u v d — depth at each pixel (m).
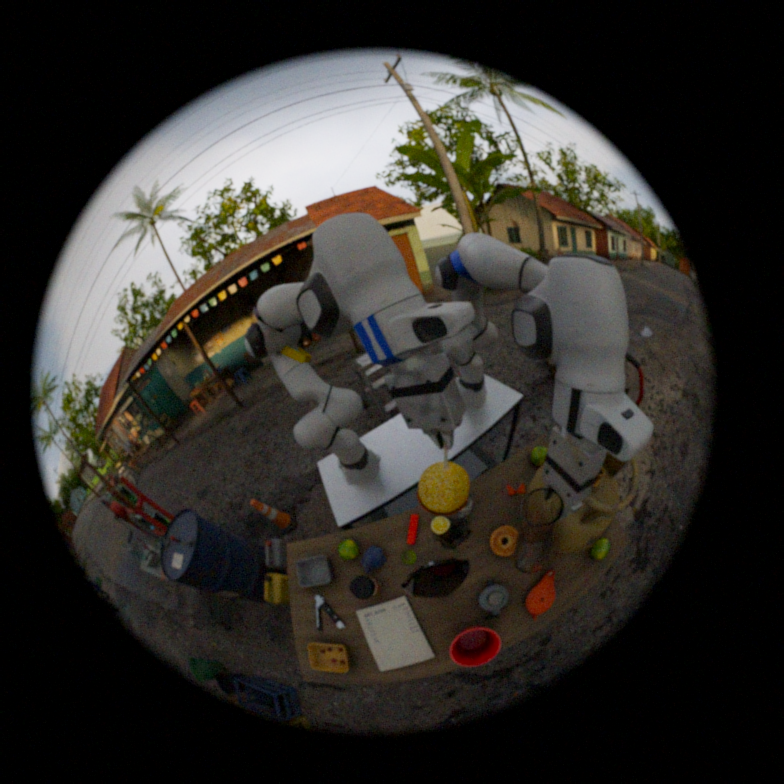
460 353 0.754
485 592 0.279
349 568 0.466
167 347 4.456
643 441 0.063
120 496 0.509
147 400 5.042
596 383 0.110
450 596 0.326
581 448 0.141
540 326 0.165
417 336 0.178
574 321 0.115
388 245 0.173
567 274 0.106
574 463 0.151
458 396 0.236
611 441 0.092
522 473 0.513
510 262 0.276
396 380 0.245
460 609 0.286
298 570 0.456
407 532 0.516
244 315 4.881
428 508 0.299
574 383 0.131
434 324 0.163
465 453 1.377
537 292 0.172
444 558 0.418
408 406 0.255
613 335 0.086
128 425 5.127
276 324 0.414
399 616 0.312
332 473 0.887
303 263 4.604
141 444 5.394
